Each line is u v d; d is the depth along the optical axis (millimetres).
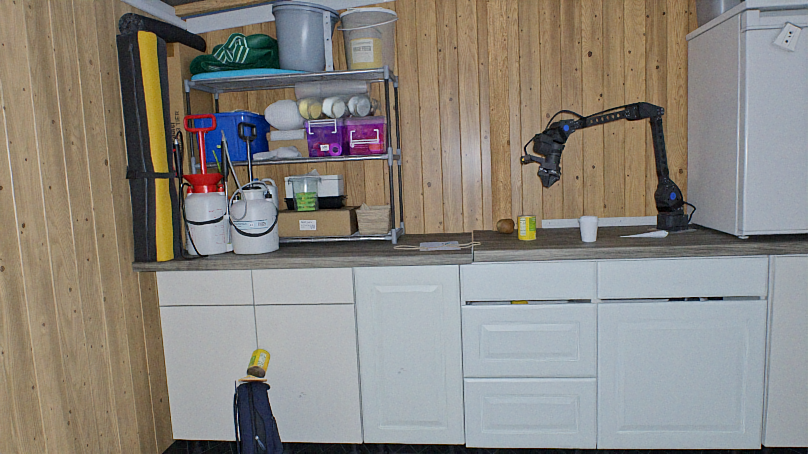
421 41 2750
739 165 2107
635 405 2191
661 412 2183
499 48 2666
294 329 2318
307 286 2289
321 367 2324
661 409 2181
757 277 2079
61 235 1946
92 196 2115
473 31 2716
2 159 1703
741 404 2150
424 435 2308
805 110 2017
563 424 2234
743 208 2089
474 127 2770
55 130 1930
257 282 2312
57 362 1907
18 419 1729
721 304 2107
